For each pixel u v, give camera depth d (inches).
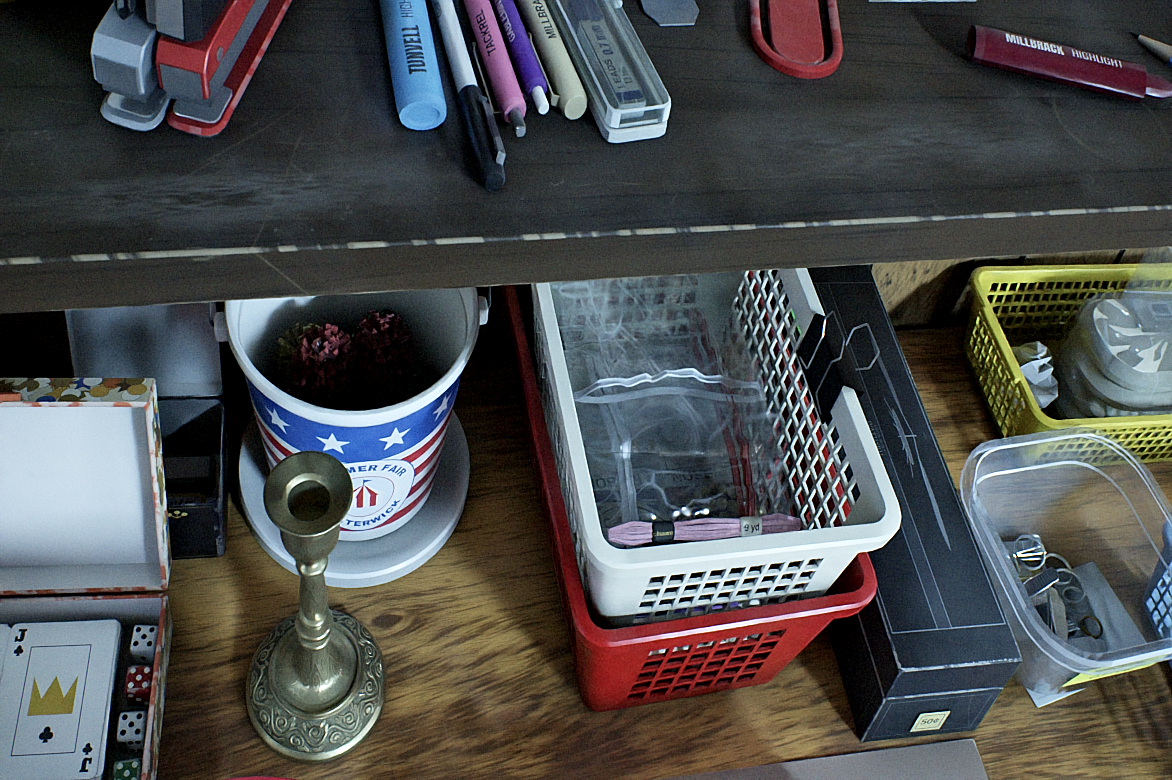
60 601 27.62
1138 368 35.23
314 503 24.73
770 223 16.65
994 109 19.23
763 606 26.23
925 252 17.75
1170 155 19.21
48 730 26.10
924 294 38.97
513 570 31.46
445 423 29.65
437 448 30.08
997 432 37.25
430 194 15.92
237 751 27.36
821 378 27.89
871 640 29.21
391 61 17.04
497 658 29.83
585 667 27.52
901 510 30.68
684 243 16.46
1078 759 30.66
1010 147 18.65
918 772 29.66
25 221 14.49
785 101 18.47
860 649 29.84
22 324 31.23
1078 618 33.23
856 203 17.21
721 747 29.31
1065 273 38.54
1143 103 20.03
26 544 27.79
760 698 30.30
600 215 16.19
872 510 25.71
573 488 24.46
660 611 26.95
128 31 15.06
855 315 34.86
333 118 16.55
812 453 29.35
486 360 36.24
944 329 39.75
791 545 24.26
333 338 29.09
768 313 30.61
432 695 28.95
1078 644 32.18
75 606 27.83
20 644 27.20
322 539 23.91
